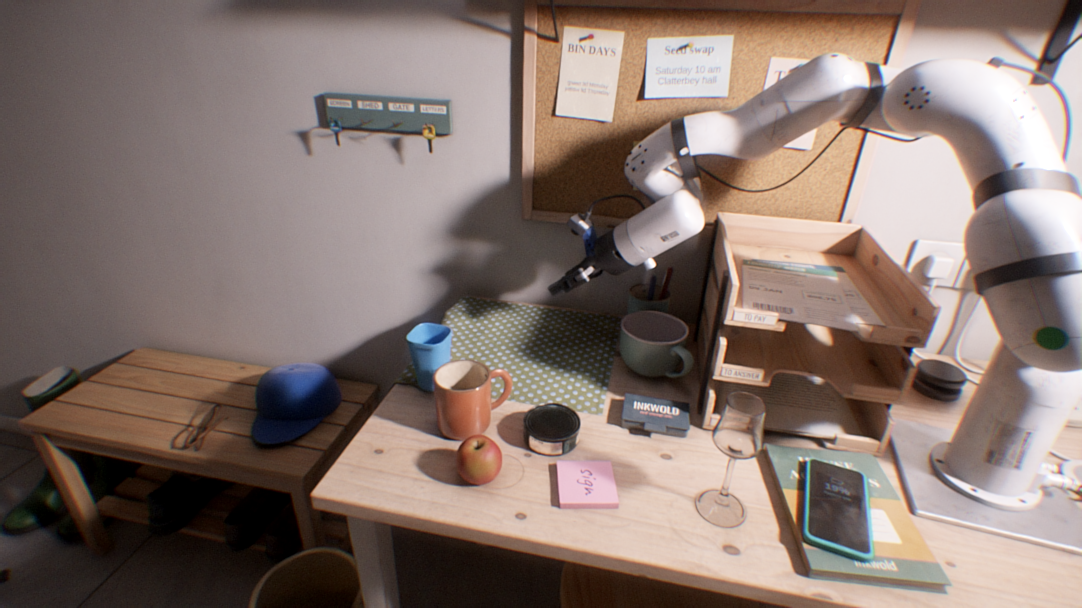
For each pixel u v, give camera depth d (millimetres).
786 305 807
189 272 1420
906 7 851
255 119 1189
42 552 1480
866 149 949
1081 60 848
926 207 985
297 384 1254
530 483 752
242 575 1436
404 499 721
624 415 854
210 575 1434
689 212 845
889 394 767
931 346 1094
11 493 1654
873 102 768
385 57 1072
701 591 929
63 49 1213
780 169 999
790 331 936
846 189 990
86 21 1172
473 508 711
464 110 1084
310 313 1395
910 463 794
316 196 1241
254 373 1459
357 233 1261
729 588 637
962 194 964
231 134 1218
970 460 740
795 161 987
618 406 907
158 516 1361
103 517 1466
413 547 1526
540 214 1128
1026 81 874
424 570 1464
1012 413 687
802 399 911
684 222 844
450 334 898
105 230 1418
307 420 1272
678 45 945
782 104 754
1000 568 653
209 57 1149
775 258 980
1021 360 619
